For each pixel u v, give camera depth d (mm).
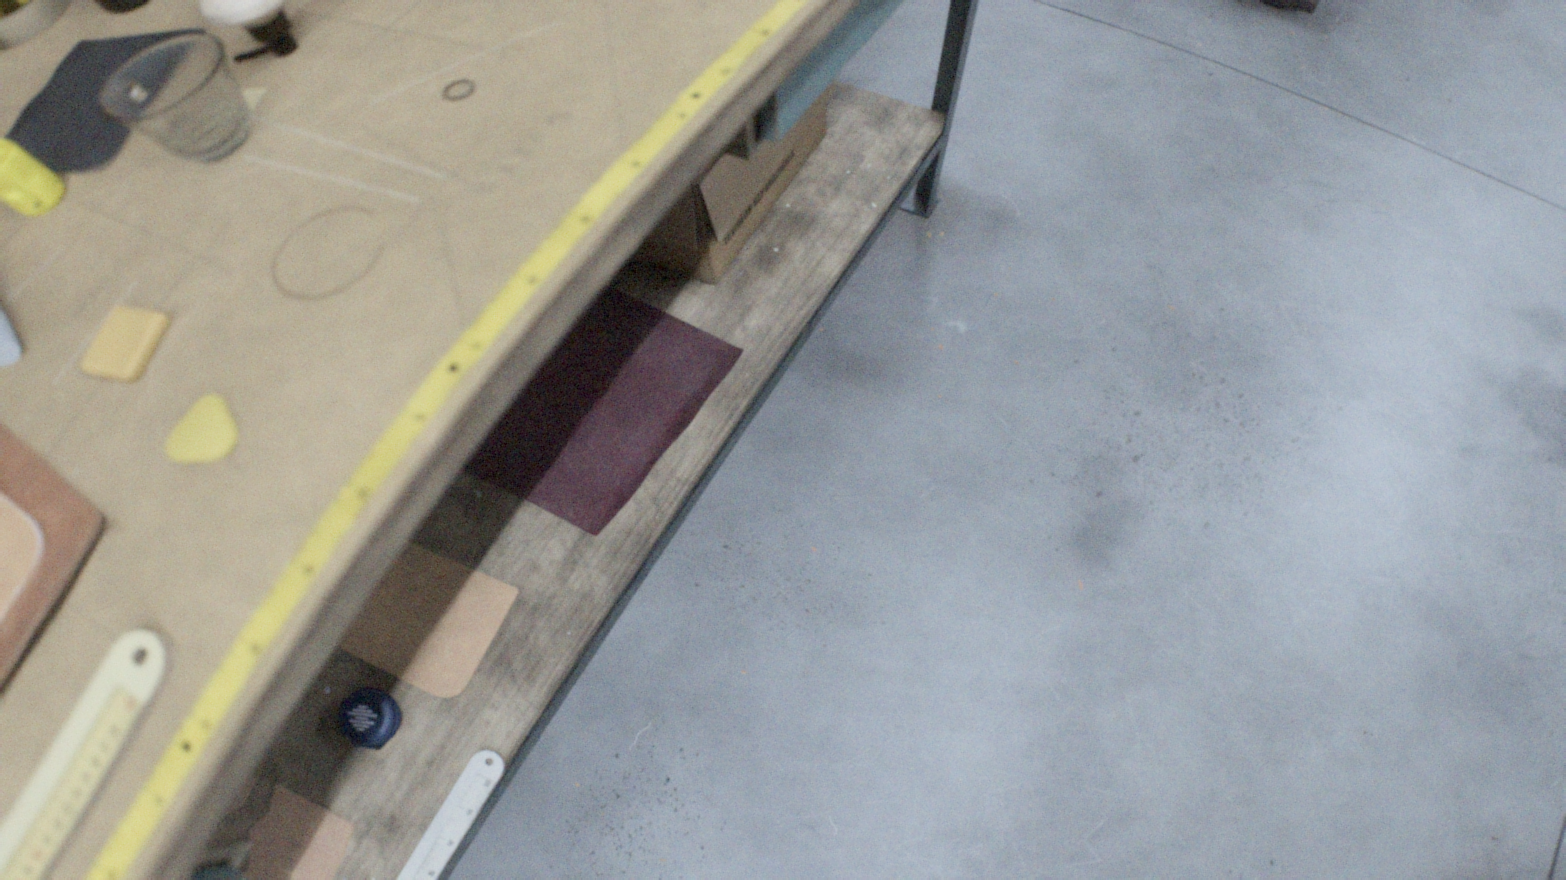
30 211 449
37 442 389
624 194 429
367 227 430
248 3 431
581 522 1006
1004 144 1539
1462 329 1358
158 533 366
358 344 400
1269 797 1074
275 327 408
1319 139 1545
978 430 1311
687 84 460
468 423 393
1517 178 1504
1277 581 1197
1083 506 1258
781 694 1170
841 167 1204
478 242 421
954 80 1124
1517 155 1531
